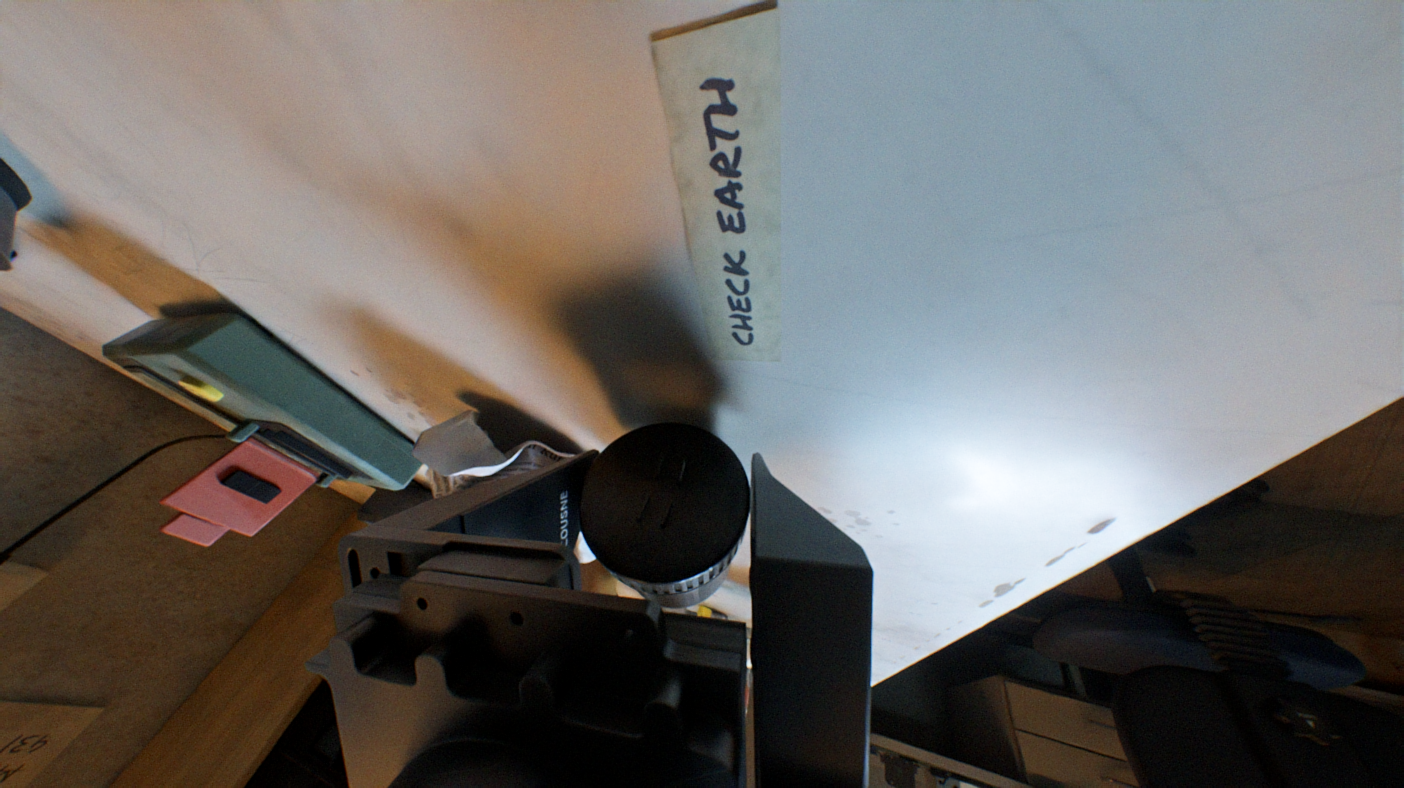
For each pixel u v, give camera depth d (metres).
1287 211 0.062
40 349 0.327
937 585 0.212
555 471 0.131
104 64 0.102
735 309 0.106
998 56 0.057
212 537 0.217
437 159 0.097
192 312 0.208
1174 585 1.404
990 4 0.054
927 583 0.214
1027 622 1.549
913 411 0.117
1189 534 1.175
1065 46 0.055
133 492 0.379
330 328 0.179
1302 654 0.716
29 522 0.329
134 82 0.104
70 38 0.099
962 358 0.099
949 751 1.661
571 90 0.077
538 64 0.075
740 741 0.054
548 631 0.060
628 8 0.065
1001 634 1.591
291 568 0.502
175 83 0.101
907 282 0.087
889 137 0.068
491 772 0.054
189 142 0.115
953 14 0.056
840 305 0.097
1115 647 0.906
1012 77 0.059
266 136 0.106
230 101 0.100
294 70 0.089
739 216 0.086
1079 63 0.056
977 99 0.062
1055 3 0.052
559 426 0.191
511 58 0.075
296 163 0.110
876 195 0.076
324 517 0.532
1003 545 0.162
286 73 0.090
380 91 0.087
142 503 0.384
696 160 0.079
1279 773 0.596
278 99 0.096
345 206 0.117
